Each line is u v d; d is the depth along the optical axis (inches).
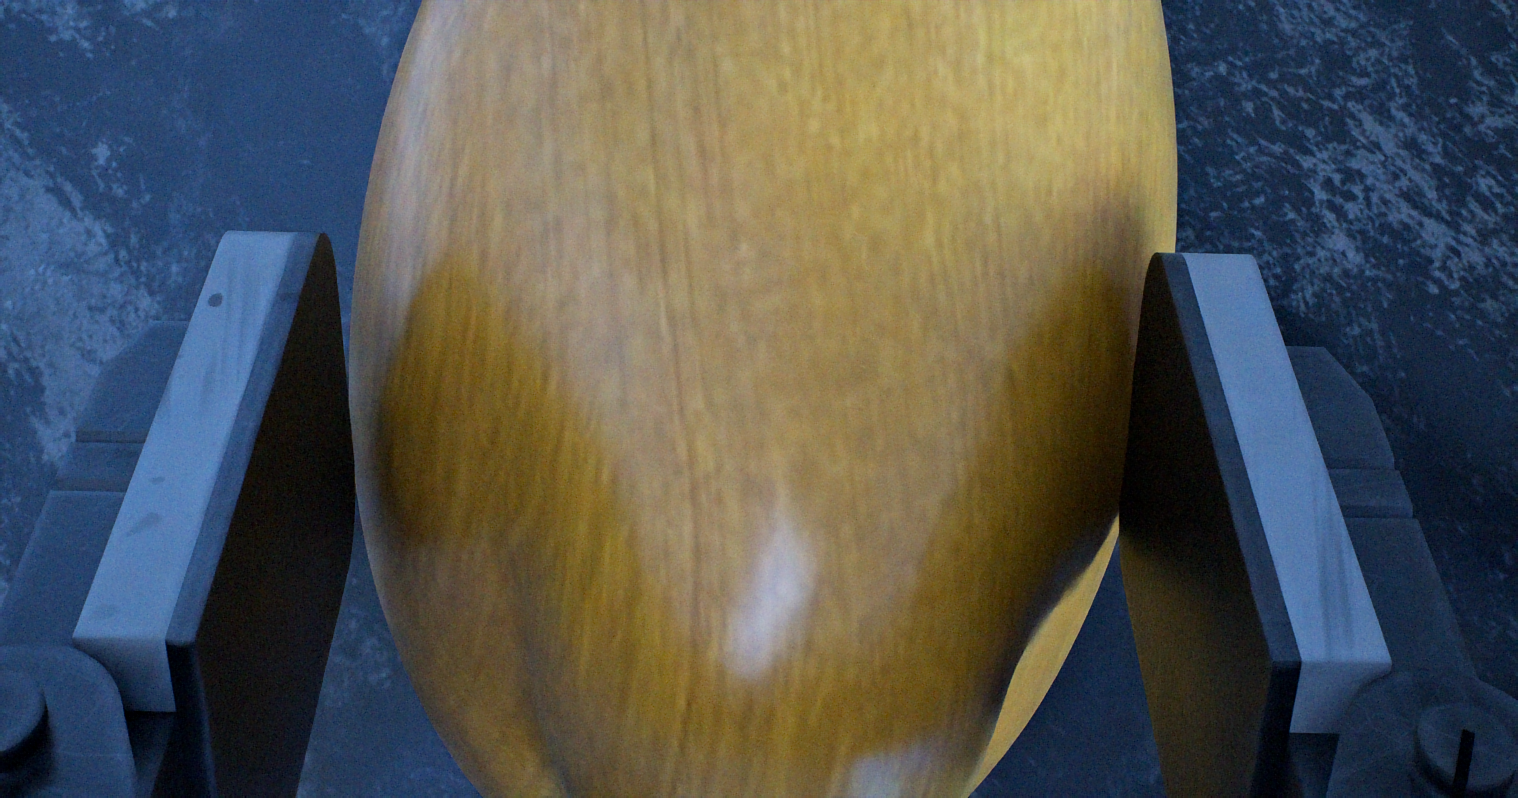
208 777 4.09
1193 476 4.69
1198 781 4.60
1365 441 4.79
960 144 4.87
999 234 4.90
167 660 3.95
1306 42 15.43
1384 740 3.75
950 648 4.57
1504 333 14.34
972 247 4.84
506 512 5.04
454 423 5.13
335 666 13.29
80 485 4.55
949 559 4.57
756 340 4.57
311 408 4.98
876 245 4.71
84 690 3.76
